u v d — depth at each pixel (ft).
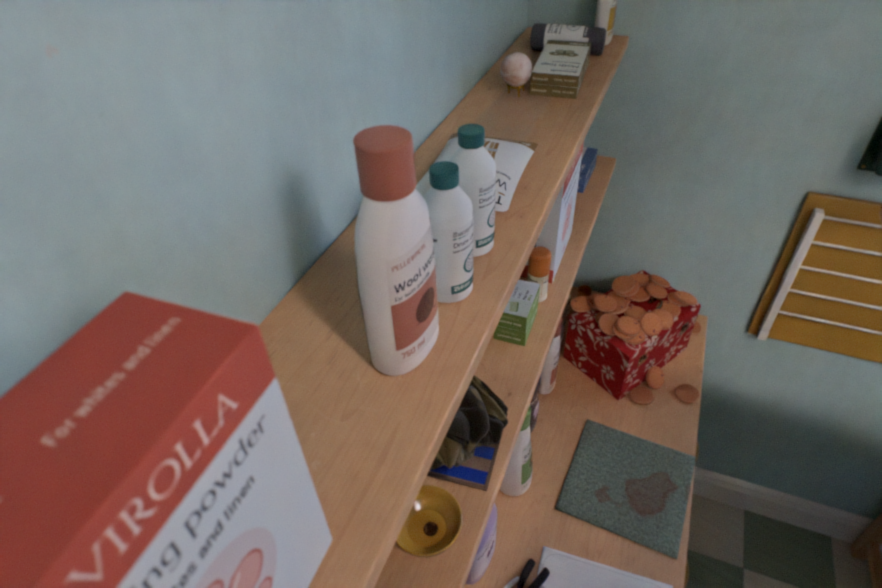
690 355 5.376
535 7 4.560
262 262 2.093
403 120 2.923
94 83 1.344
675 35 4.312
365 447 1.726
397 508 1.577
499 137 3.216
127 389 0.893
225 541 1.034
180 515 0.899
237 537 1.070
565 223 3.797
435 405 1.835
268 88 1.913
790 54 4.112
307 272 2.365
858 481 6.394
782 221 4.889
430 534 2.543
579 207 4.507
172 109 1.568
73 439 0.826
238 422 0.997
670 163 4.940
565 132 3.237
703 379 6.314
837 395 5.784
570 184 3.610
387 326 1.764
